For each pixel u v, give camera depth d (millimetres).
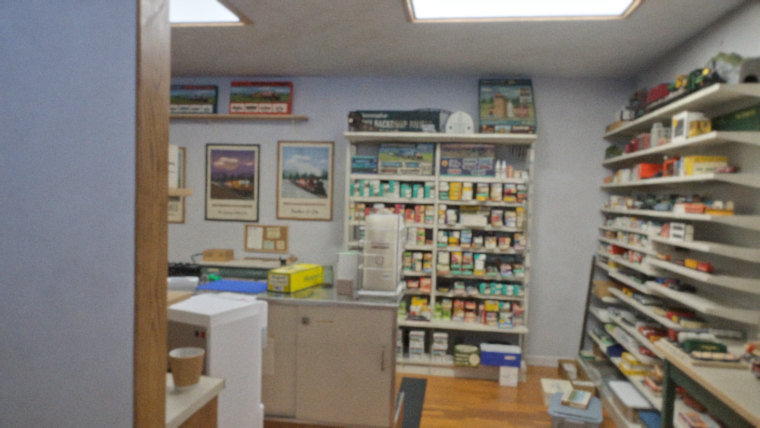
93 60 1117
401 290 3174
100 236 1132
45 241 1152
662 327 3753
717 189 3033
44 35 1130
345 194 4946
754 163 2665
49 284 1155
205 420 1586
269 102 4909
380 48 3902
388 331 2723
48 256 1152
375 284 2871
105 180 1125
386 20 3275
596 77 4580
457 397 3928
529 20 3197
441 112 4524
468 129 4300
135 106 1099
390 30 3471
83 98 1124
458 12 3087
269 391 2850
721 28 3062
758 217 2529
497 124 4180
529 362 4757
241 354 2100
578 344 4700
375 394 2748
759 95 2506
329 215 4971
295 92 4972
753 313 2551
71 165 1135
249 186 5072
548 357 4734
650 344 3309
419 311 4527
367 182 4634
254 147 5048
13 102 1148
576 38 3521
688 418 2730
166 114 1198
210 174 5124
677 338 2365
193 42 3896
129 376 1137
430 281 4504
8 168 1157
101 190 1127
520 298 4486
